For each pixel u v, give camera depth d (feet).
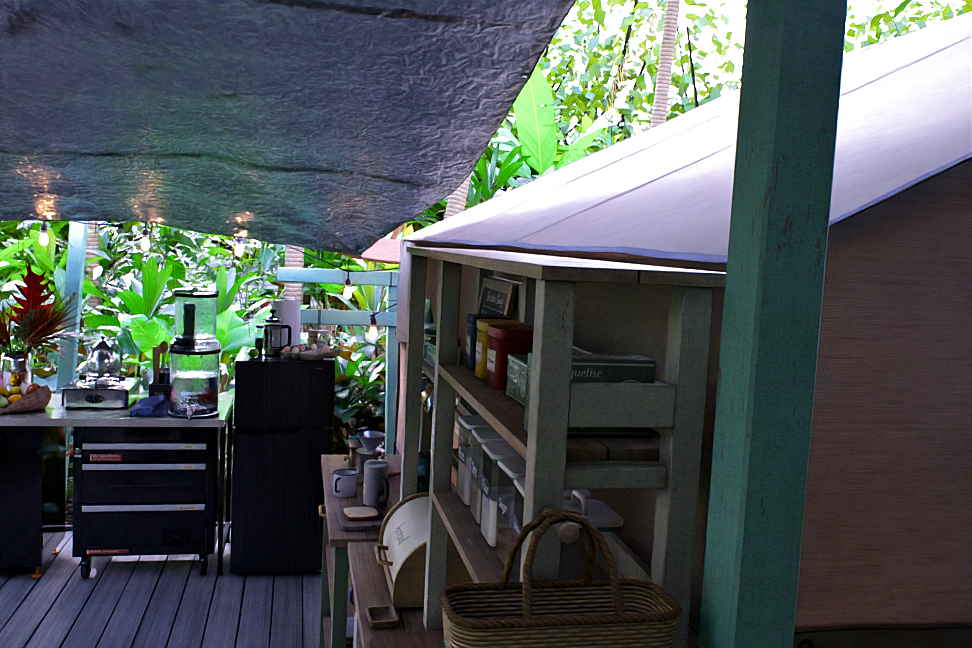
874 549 4.461
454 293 6.586
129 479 14.620
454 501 6.471
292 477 15.008
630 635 3.573
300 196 14.623
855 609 4.480
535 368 3.931
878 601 4.500
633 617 3.557
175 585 14.659
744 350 3.516
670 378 4.075
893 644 4.519
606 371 4.302
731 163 7.829
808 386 3.508
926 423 4.437
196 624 13.262
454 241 11.565
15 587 14.258
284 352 15.126
